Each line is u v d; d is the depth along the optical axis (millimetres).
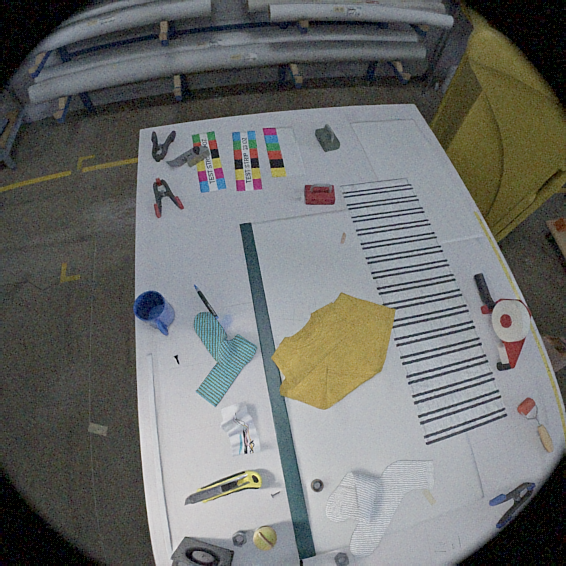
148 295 754
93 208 1985
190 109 2427
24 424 1407
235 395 734
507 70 868
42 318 1655
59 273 1777
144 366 755
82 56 2023
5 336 1597
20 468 1307
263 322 808
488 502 633
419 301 850
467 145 1233
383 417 721
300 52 2056
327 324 805
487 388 753
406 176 1048
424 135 1148
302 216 960
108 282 1764
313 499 643
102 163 2159
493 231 1551
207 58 1977
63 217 1950
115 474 1347
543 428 679
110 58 1954
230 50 1983
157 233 918
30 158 2186
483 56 872
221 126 1124
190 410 716
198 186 999
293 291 852
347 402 735
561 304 1797
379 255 909
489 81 949
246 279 864
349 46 2081
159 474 651
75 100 2349
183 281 855
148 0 1641
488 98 1006
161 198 974
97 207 1989
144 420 701
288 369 755
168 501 630
